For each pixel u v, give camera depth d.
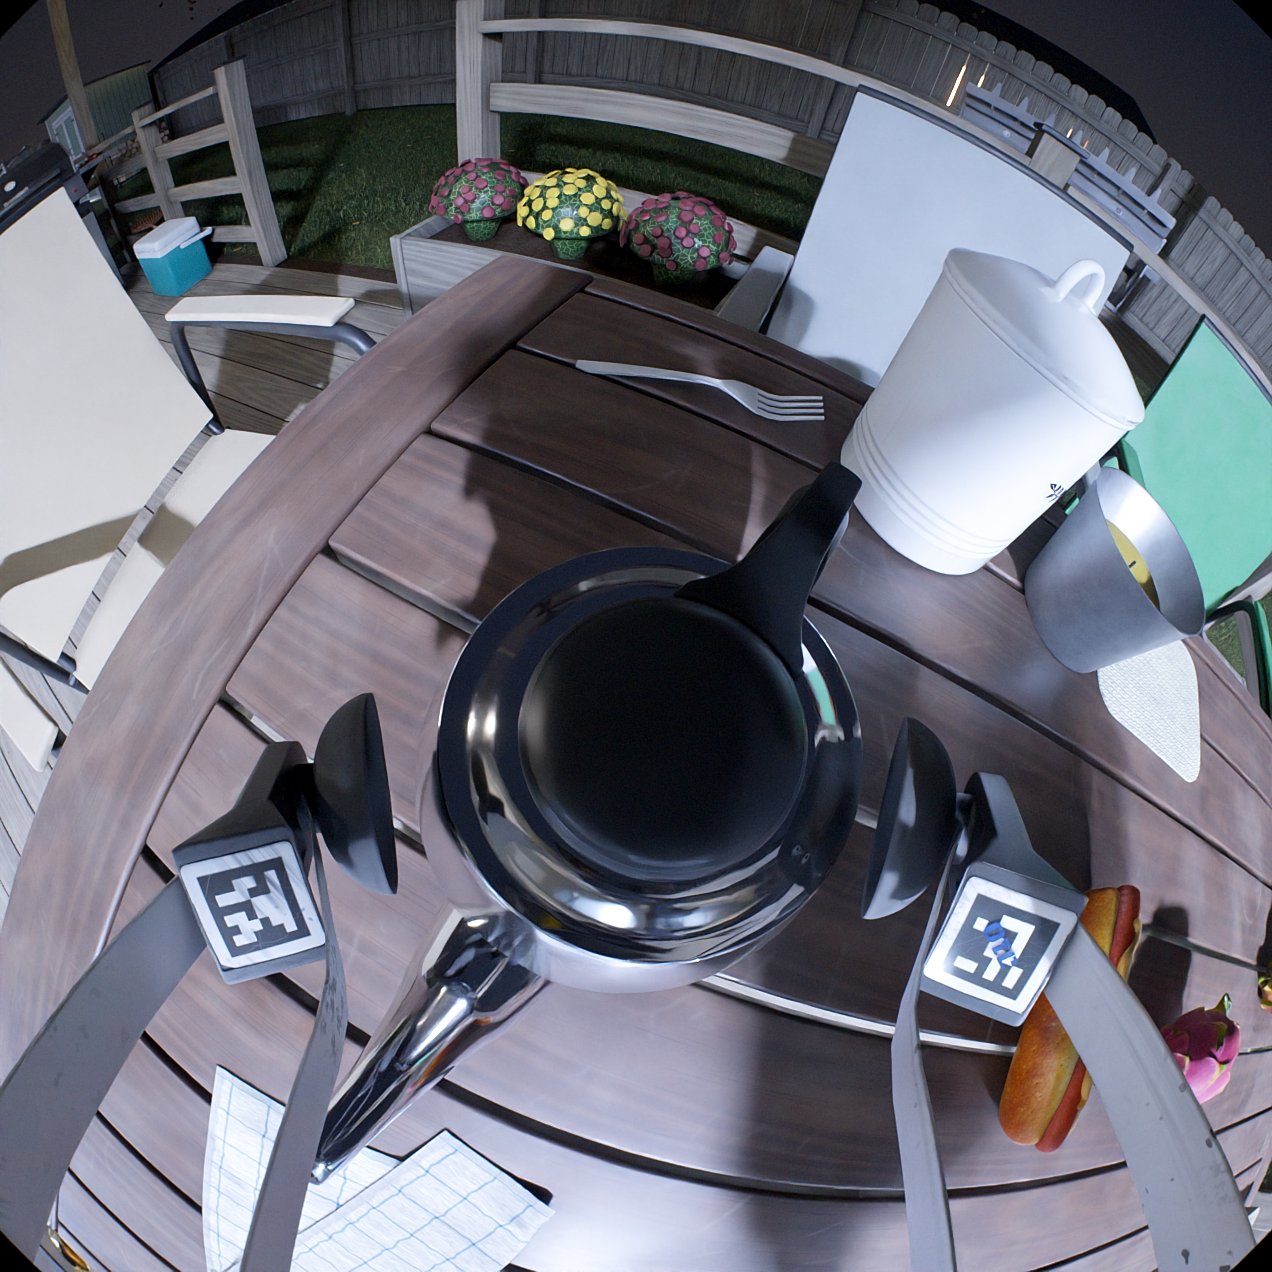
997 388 0.174
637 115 0.815
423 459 0.269
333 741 0.079
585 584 0.105
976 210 0.487
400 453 0.273
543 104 0.836
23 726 0.225
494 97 0.834
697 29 2.061
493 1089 0.153
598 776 0.081
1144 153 1.241
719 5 1.830
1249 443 0.456
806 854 0.089
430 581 0.240
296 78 2.750
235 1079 0.127
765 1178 0.141
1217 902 0.207
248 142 1.002
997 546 0.250
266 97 2.953
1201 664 0.304
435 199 0.873
